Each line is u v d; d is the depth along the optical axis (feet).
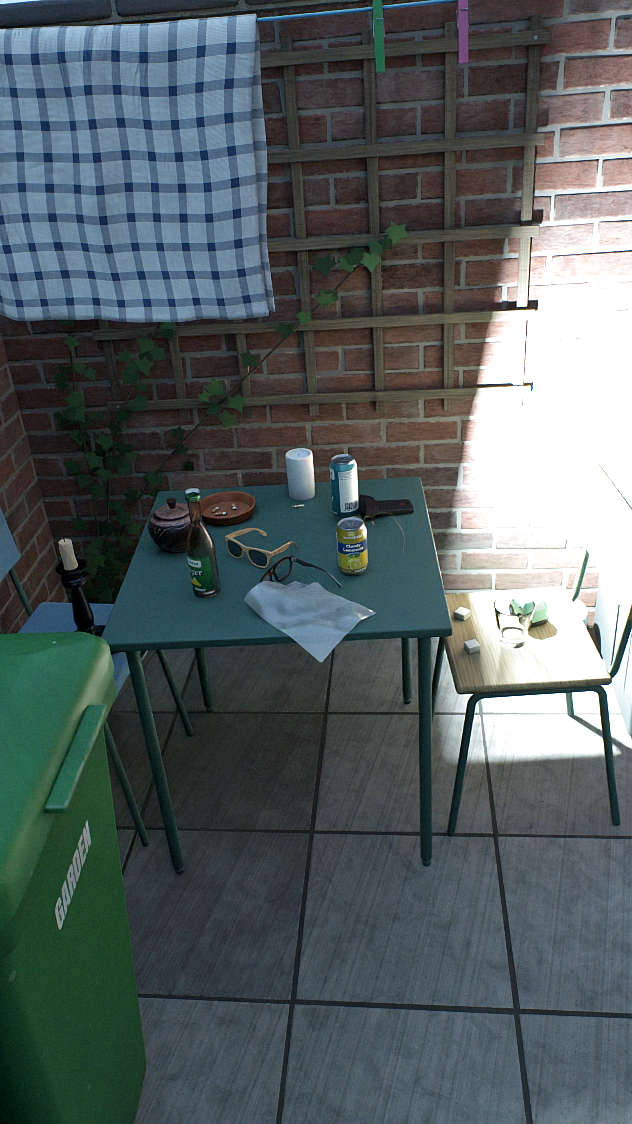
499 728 8.122
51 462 8.956
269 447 8.660
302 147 7.248
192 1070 5.568
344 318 7.861
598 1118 5.145
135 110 3.251
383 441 8.516
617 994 5.802
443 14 6.677
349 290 7.802
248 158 3.296
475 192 7.294
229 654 9.454
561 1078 5.357
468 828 7.119
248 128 3.244
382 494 7.235
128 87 3.215
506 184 7.246
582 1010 5.726
